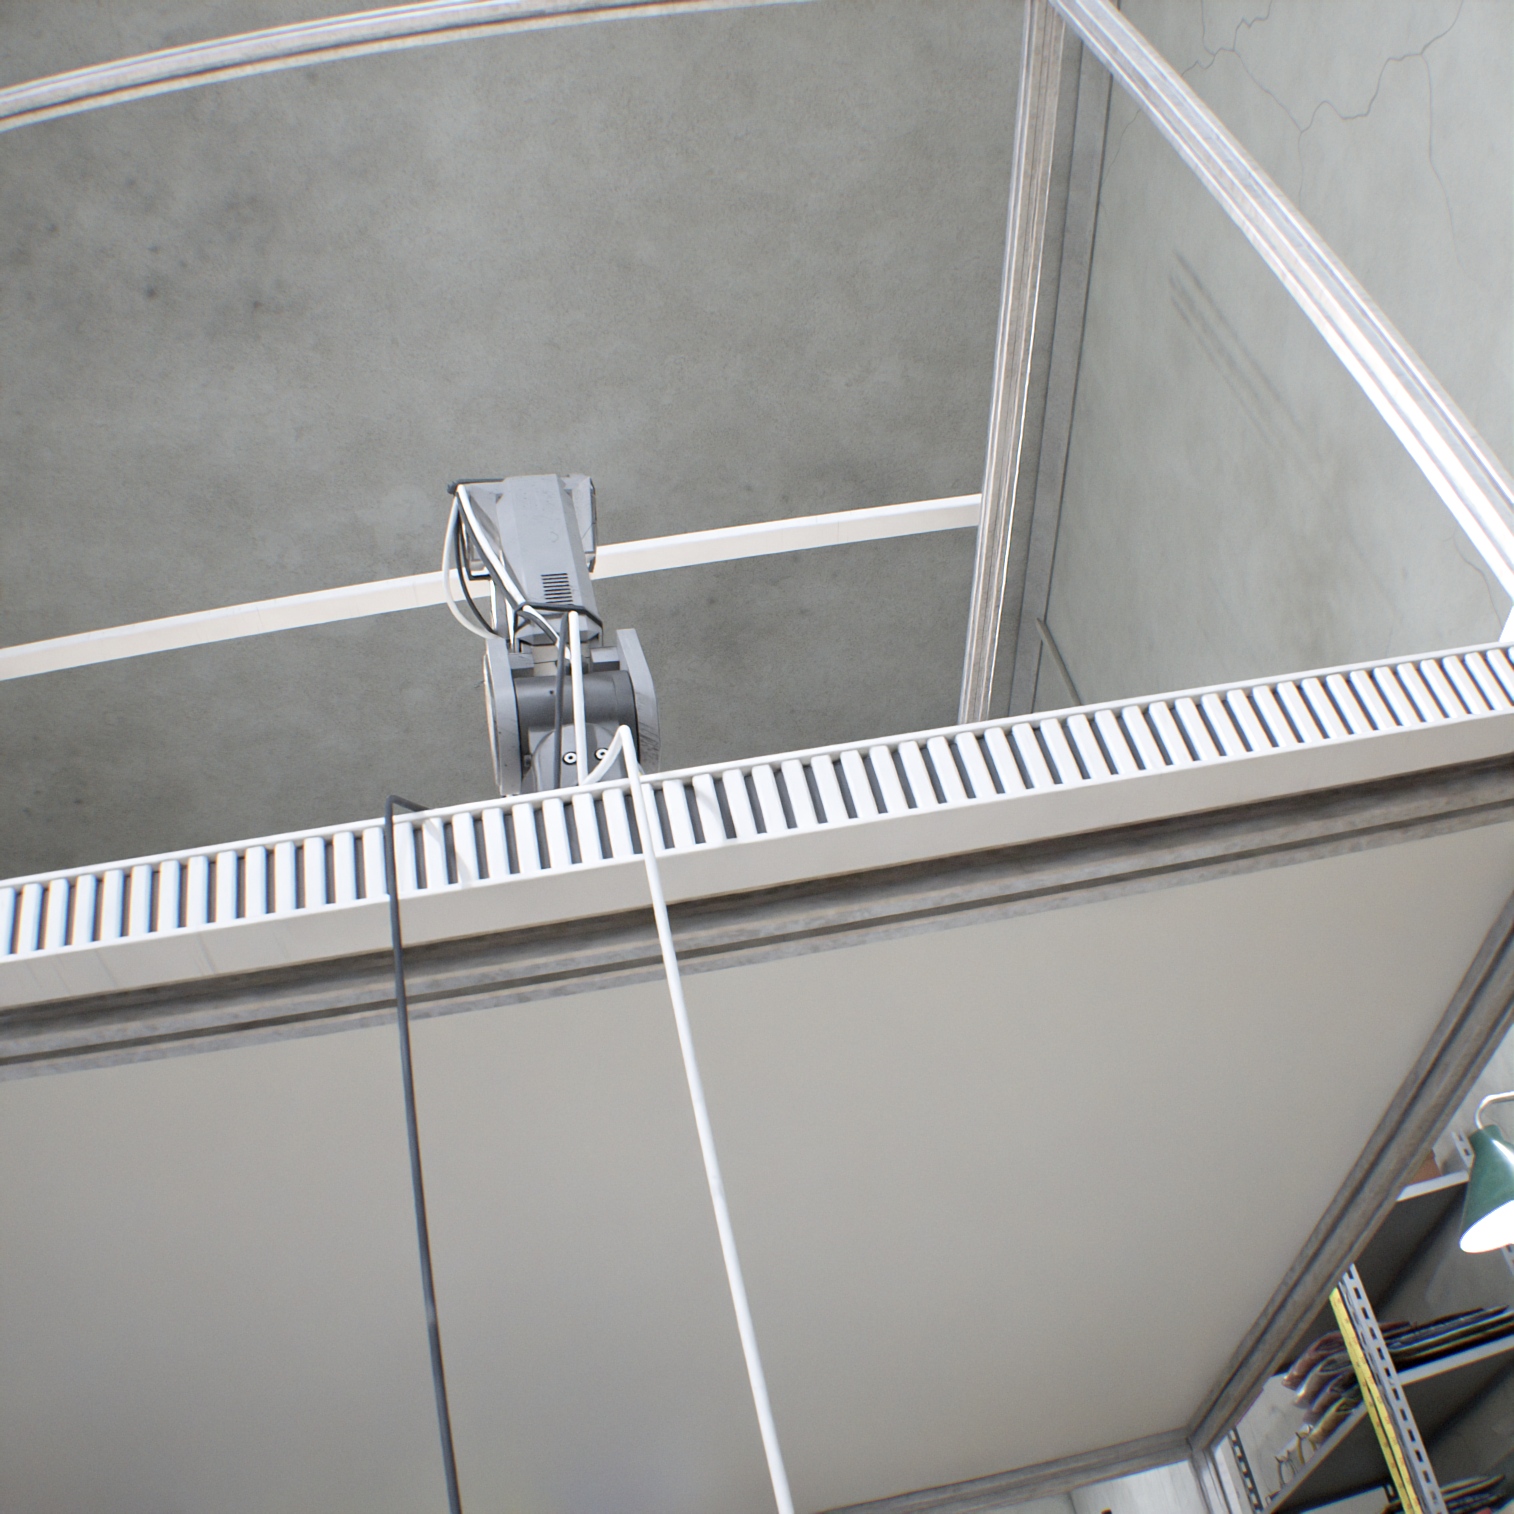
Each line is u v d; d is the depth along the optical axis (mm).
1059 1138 964
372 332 4838
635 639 873
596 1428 1202
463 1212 882
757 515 5753
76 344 4594
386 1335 994
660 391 5256
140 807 6185
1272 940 839
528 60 4265
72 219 4273
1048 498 5920
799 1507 1499
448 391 5072
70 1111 732
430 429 5168
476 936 672
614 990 744
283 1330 962
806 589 6080
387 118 4302
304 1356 999
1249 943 836
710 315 5069
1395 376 914
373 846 650
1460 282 3022
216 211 4387
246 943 632
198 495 5143
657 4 1302
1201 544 4663
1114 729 690
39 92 1215
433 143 4398
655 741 827
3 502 4956
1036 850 708
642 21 4247
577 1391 1131
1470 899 857
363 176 4425
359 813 6491
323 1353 1000
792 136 4633
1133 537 5217
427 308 4820
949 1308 1147
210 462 5057
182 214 4364
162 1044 656
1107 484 5369
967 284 5173
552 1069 785
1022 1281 1137
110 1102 733
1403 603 3538
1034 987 821
